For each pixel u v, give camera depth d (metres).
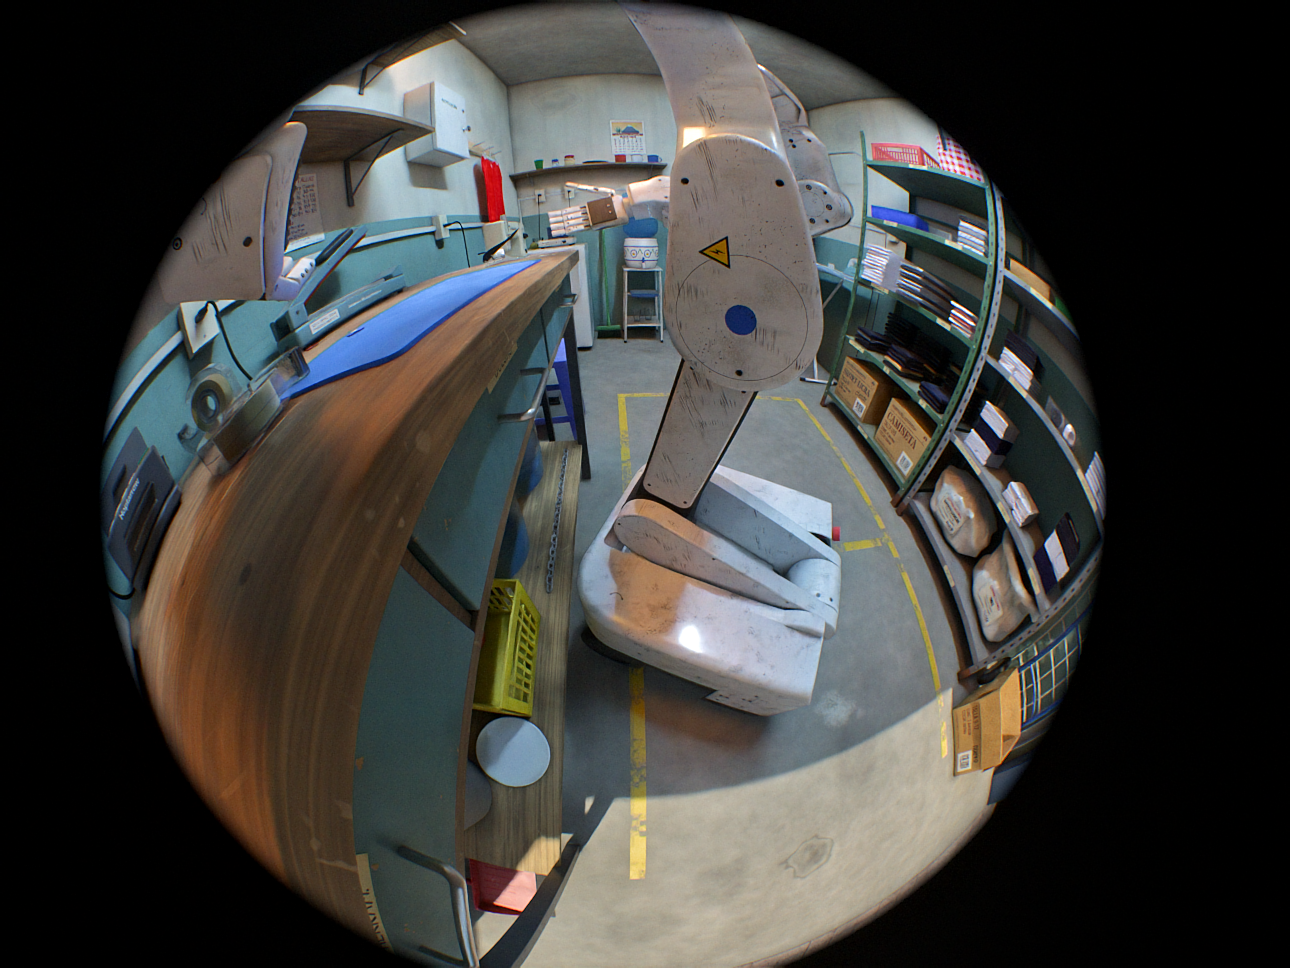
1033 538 0.295
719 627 0.517
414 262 0.769
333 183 0.266
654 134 1.200
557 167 1.360
